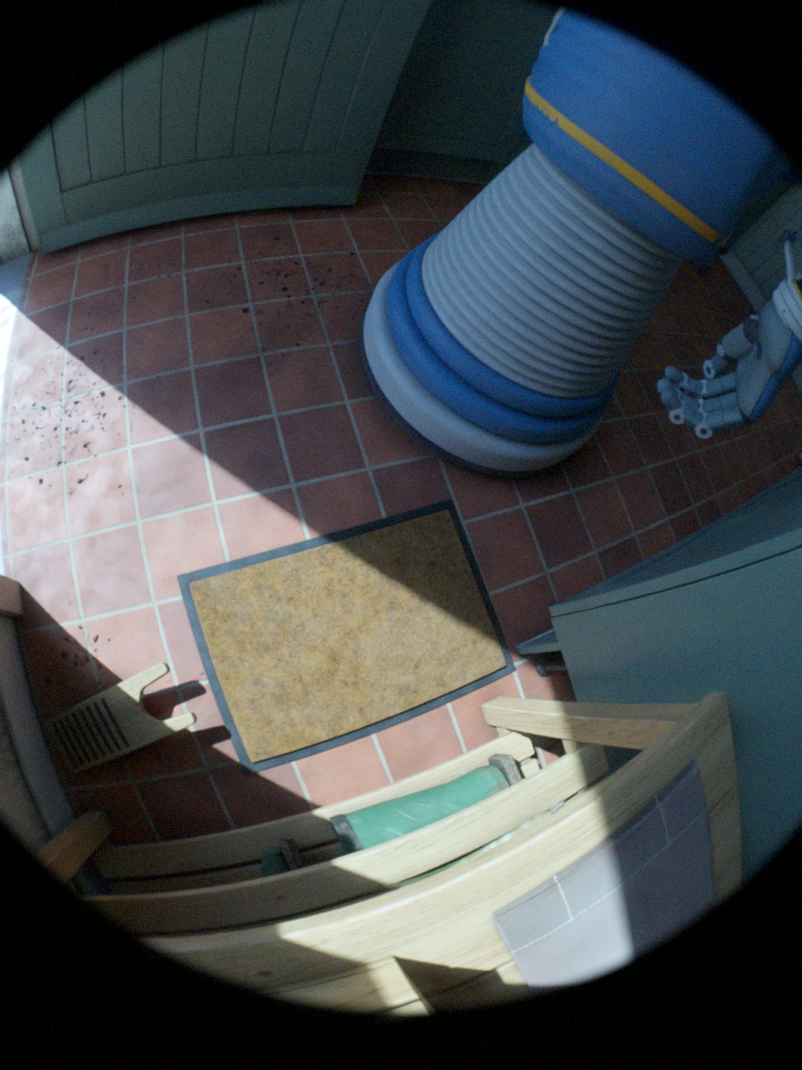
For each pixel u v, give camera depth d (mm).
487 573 919
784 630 348
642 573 721
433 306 784
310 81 718
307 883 398
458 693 819
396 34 622
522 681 864
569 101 362
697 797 317
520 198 573
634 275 574
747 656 398
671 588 513
